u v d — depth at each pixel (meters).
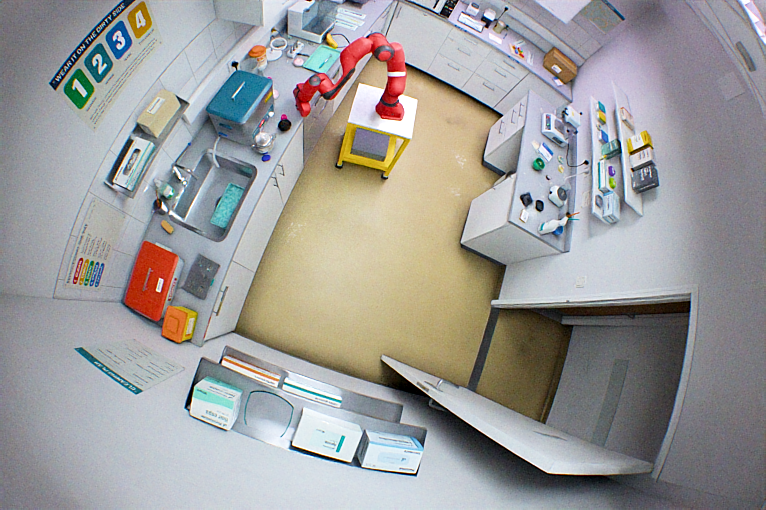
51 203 0.504
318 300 2.386
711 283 0.867
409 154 2.832
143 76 0.746
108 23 0.385
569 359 2.908
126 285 1.180
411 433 0.919
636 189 1.414
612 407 2.079
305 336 2.310
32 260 0.447
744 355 0.570
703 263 0.941
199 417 0.627
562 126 2.195
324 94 1.453
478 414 1.088
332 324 2.391
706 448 0.562
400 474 0.816
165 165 1.241
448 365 2.638
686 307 1.548
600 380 2.376
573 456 0.706
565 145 2.333
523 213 2.002
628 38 1.705
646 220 1.404
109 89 0.591
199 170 1.449
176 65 0.911
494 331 2.832
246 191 1.474
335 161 2.597
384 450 0.794
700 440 0.615
